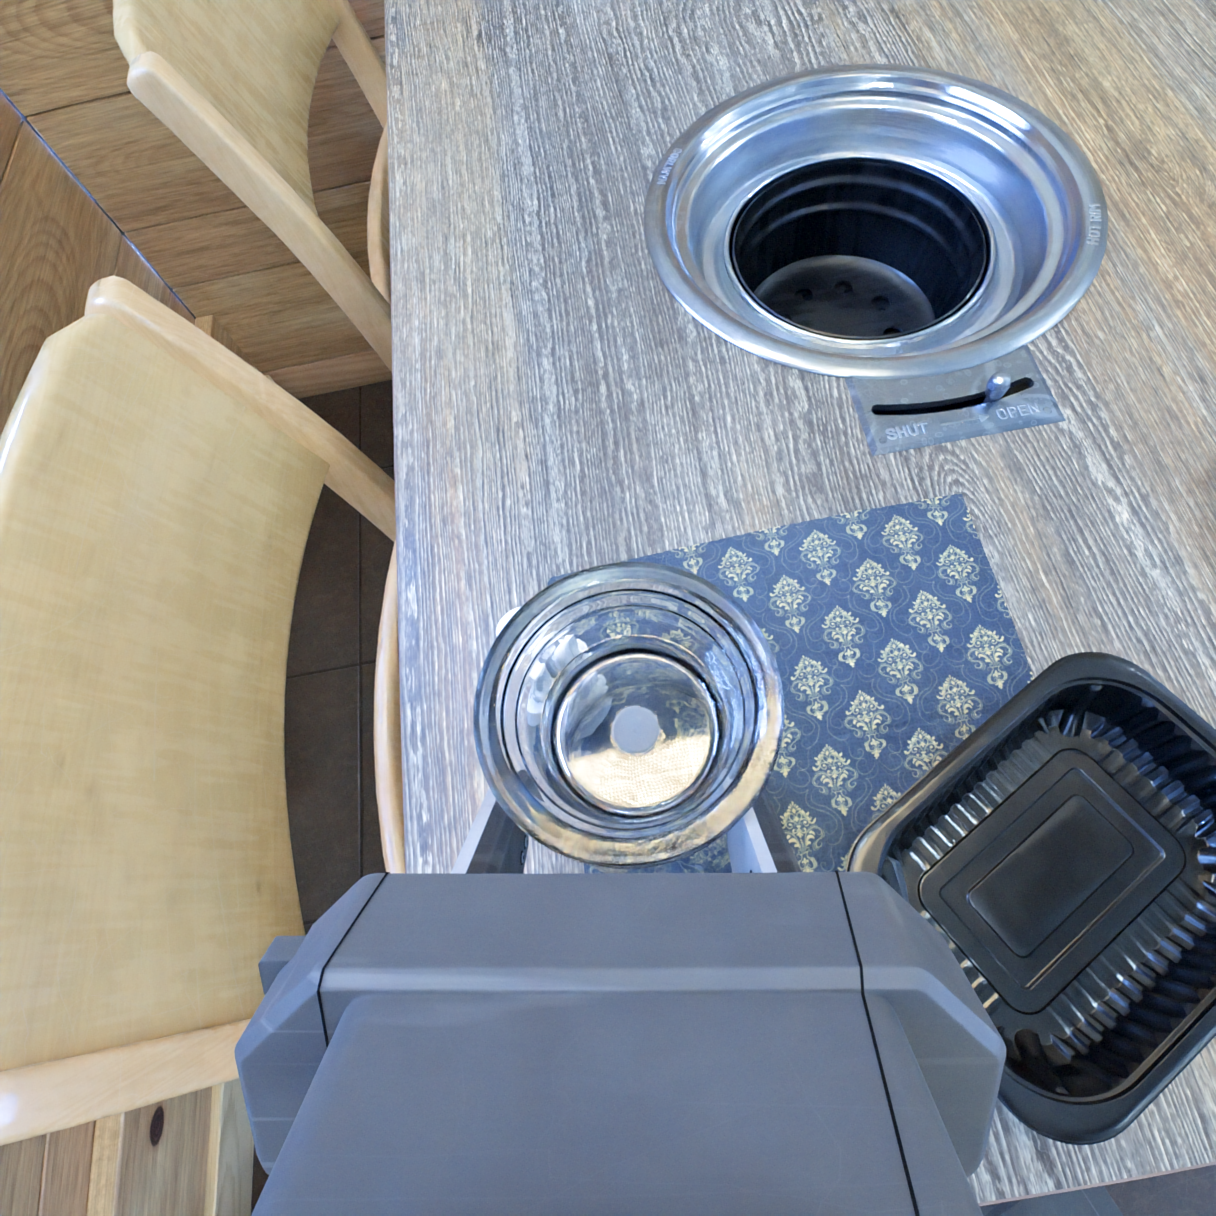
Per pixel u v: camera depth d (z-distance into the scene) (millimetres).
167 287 1186
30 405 361
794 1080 89
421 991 102
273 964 122
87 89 912
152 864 350
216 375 450
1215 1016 280
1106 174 513
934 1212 74
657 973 103
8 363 840
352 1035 96
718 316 493
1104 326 461
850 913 114
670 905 116
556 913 115
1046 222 519
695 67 611
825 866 351
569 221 551
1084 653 344
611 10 658
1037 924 330
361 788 1131
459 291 534
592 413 476
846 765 369
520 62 640
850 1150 80
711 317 493
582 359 495
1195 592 386
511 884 121
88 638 361
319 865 1091
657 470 453
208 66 585
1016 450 432
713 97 593
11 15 824
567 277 528
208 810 391
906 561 410
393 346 519
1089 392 442
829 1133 82
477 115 616
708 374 479
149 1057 297
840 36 607
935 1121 84
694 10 644
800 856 354
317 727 1180
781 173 596
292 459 514
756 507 435
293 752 1167
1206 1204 825
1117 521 407
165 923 343
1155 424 429
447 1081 89
